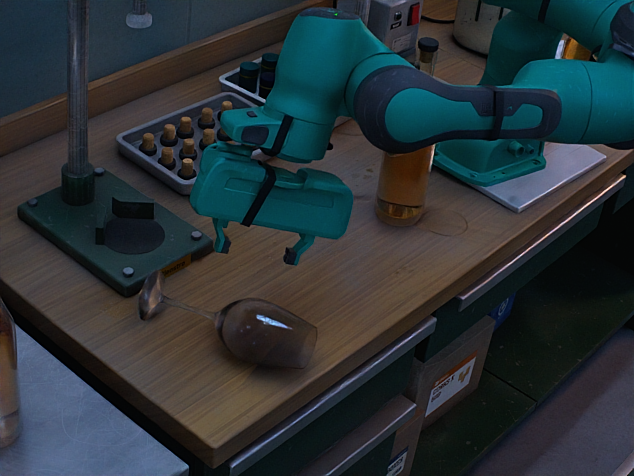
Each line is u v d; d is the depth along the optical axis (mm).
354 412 1647
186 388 1392
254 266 1607
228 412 1367
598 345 2662
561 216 1870
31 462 1259
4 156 1764
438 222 1749
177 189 1726
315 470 1604
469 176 1832
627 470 2537
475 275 1690
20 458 1262
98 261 1540
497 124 1294
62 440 1294
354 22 1297
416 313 1584
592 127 1382
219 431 1339
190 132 1851
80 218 1615
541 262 1977
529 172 1875
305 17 1296
